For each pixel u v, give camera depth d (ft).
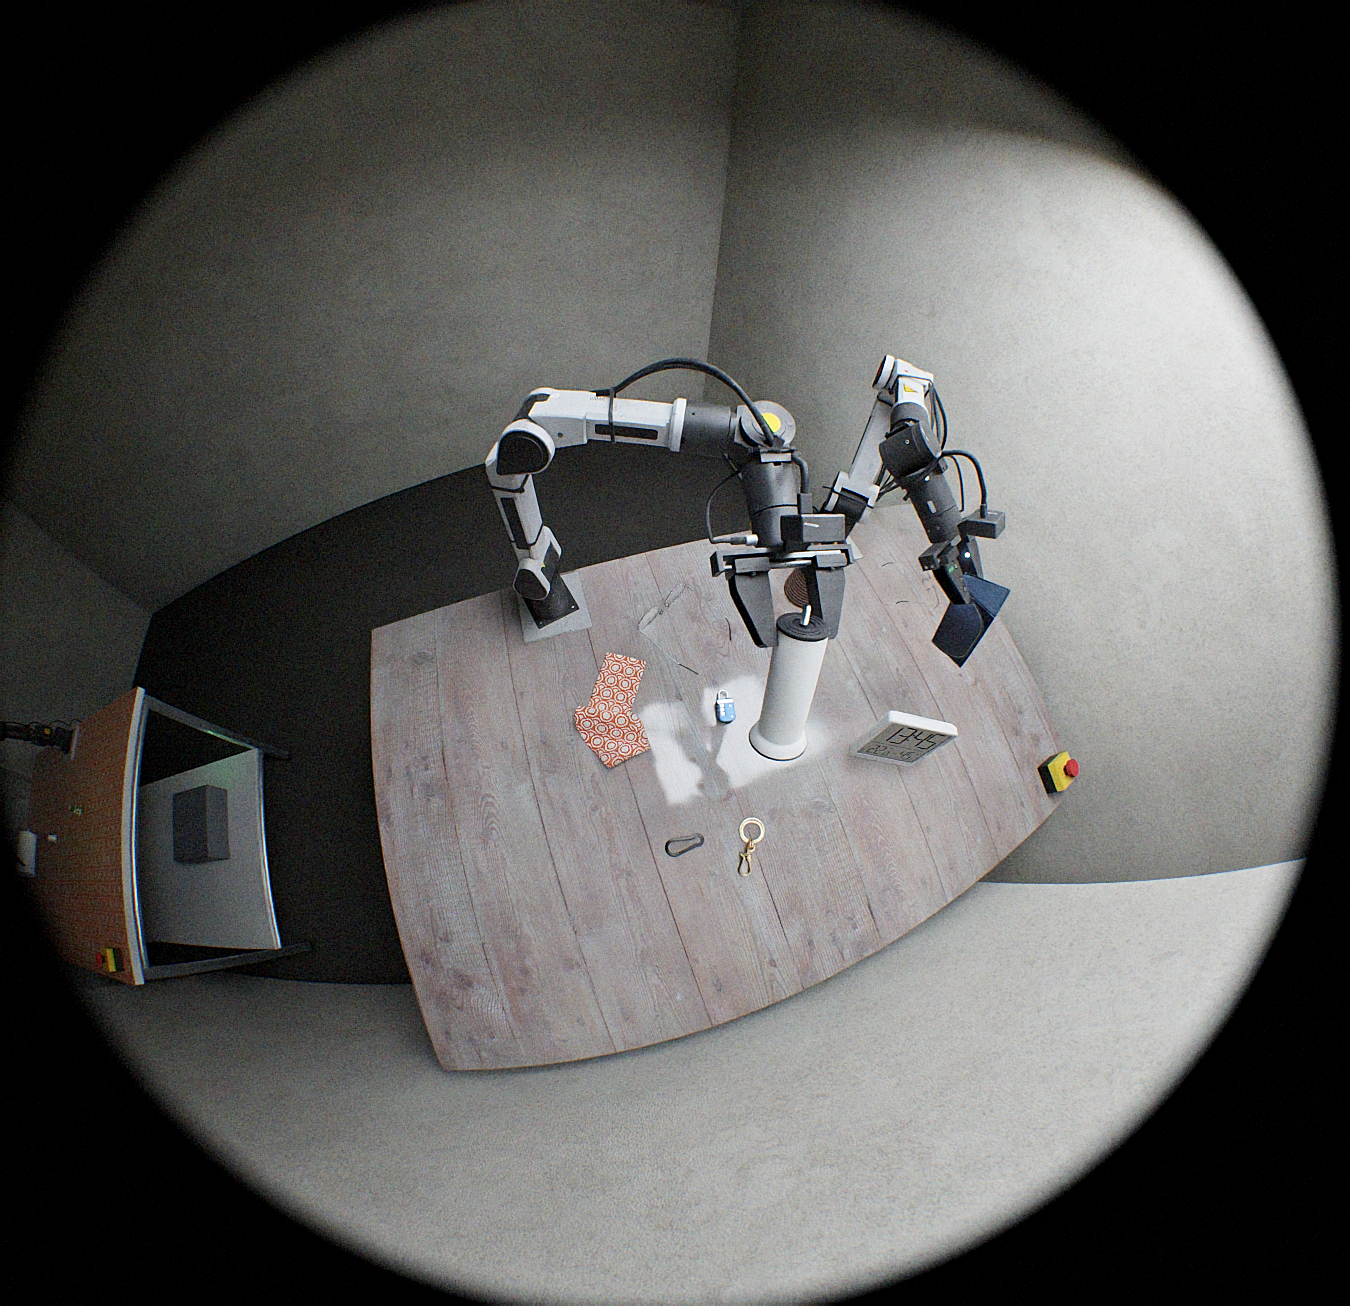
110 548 3.606
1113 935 0.717
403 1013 2.367
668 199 3.754
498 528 6.521
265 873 3.110
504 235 3.686
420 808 1.911
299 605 5.769
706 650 2.405
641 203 3.751
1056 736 2.118
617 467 7.268
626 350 6.140
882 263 2.412
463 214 3.179
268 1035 1.371
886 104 1.114
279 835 3.944
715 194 3.755
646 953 1.630
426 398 5.610
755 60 1.528
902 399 1.441
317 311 3.396
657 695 2.269
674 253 4.631
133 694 1.958
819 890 1.772
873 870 1.805
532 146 2.581
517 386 6.122
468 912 1.673
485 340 5.127
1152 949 0.484
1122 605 1.593
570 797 1.995
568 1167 0.689
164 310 1.718
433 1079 1.323
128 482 3.129
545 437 1.201
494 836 1.876
